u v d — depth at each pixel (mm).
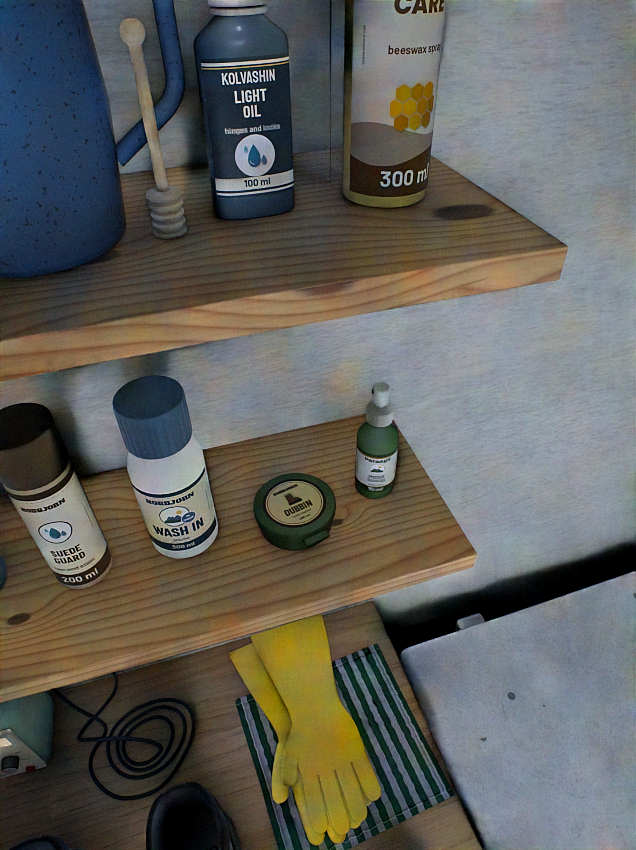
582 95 496
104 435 578
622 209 593
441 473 798
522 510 935
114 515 562
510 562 1045
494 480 851
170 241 331
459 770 786
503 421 765
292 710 786
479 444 782
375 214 357
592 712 839
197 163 437
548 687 869
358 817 685
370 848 677
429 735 775
